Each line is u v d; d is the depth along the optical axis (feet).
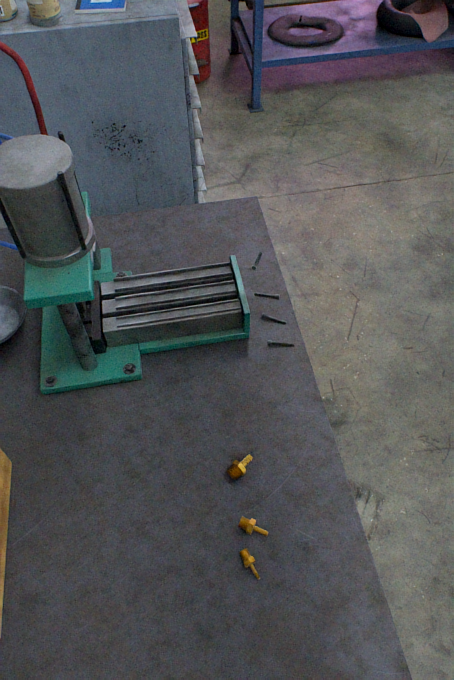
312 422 3.073
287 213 8.268
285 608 2.518
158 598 2.551
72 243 2.684
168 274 3.470
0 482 2.740
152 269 3.783
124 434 3.046
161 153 6.080
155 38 5.097
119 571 2.623
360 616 2.495
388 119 9.668
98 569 2.630
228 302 3.301
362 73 10.580
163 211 4.134
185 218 4.085
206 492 2.844
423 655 4.846
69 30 4.915
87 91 5.381
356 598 2.539
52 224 2.540
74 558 2.662
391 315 7.086
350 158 9.034
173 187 6.477
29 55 5.024
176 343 3.339
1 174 2.383
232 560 2.645
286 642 2.438
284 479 2.880
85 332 2.994
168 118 5.759
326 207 8.335
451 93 10.118
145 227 4.033
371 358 6.697
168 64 5.309
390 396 6.381
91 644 2.446
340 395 6.398
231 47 11.065
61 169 2.399
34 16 4.864
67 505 2.816
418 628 4.969
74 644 2.447
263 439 3.016
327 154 9.107
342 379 6.526
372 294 7.301
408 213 8.226
